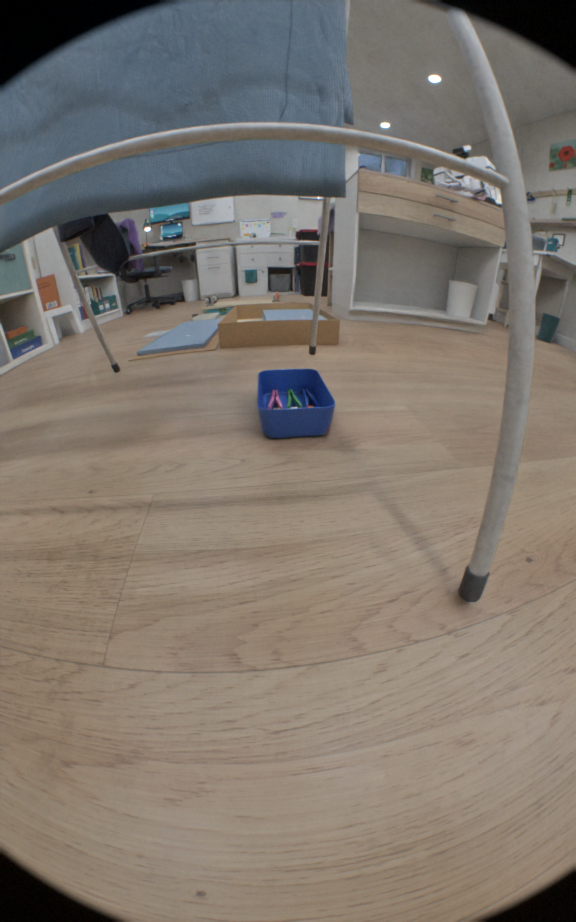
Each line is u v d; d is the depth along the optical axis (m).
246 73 0.093
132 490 0.298
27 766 0.076
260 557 0.234
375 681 0.152
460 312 1.380
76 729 0.108
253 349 0.798
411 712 0.134
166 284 3.229
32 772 0.074
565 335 1.773
